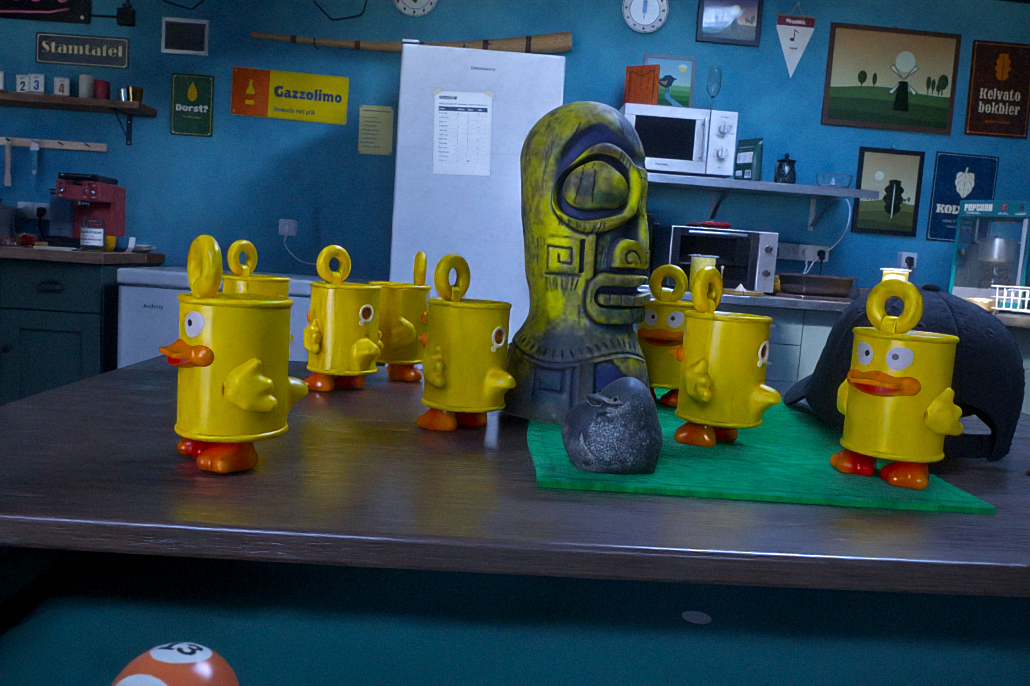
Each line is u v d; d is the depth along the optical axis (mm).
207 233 3588
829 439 685
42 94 3351
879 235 3709
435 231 2995
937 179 3685
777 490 510
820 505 496
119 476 456
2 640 402
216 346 466
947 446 639
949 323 642
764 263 3320
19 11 3422
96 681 372
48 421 573
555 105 2962
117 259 3115
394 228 2988
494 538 399
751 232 3302
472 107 2950
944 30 3618
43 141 3500
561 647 439
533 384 683
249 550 391
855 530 451
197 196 3568
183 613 447
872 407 541
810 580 404
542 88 2953
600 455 512
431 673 402
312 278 3206
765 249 3303
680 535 423
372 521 412
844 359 683
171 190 3561
